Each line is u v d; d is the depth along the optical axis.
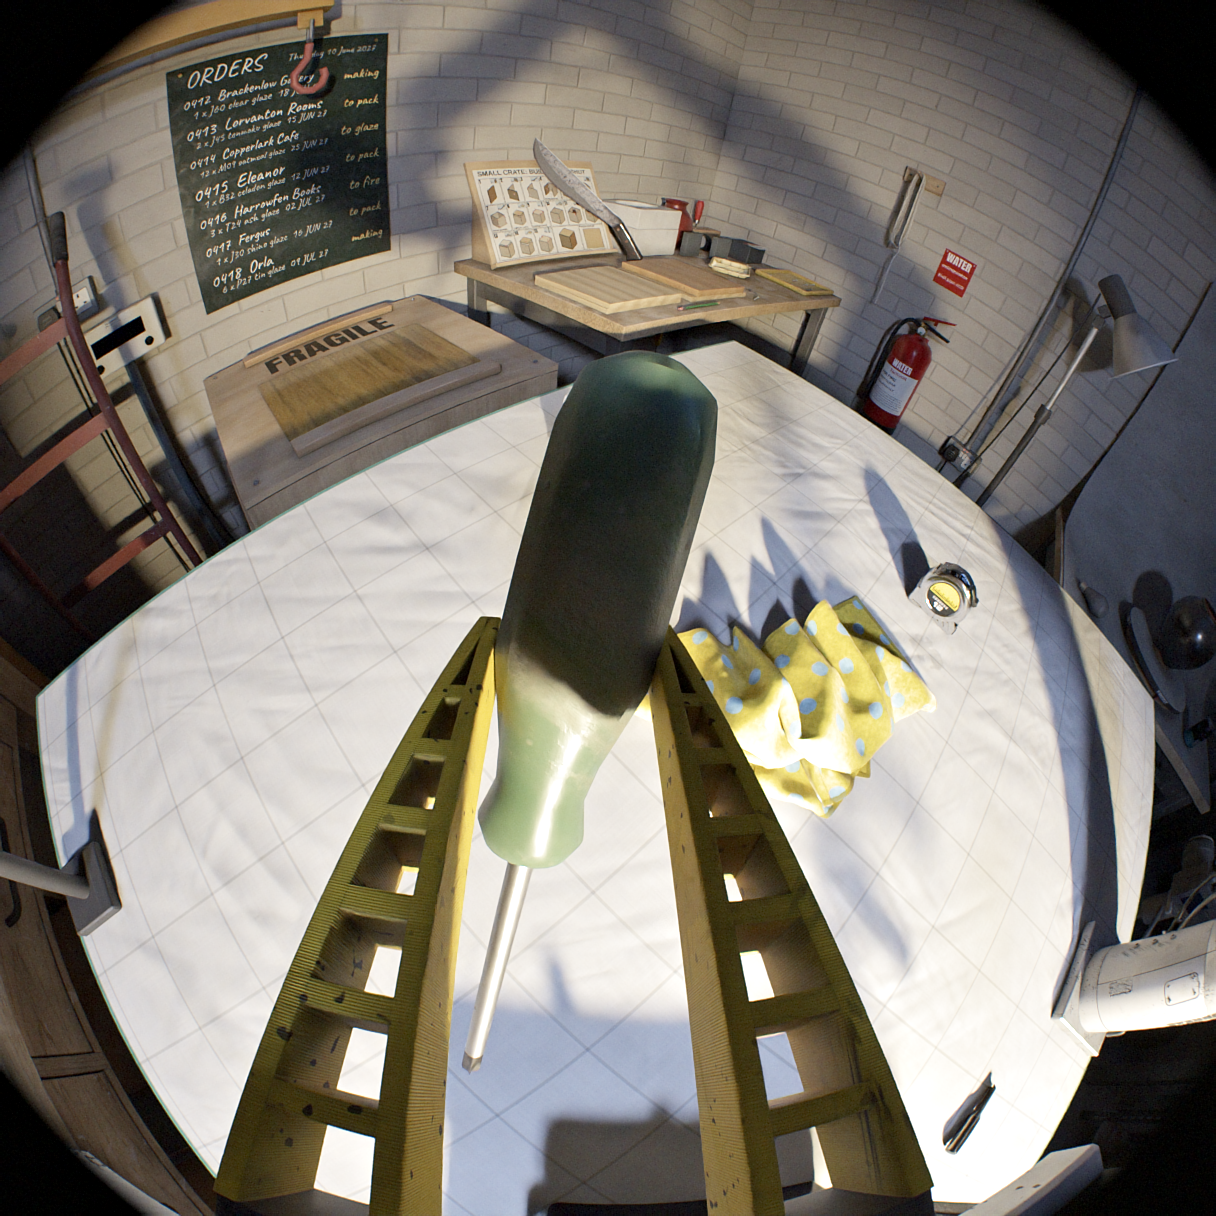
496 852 0.086
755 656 0.341
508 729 0.083
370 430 0.674
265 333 0.845
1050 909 0.261
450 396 0.746
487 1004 0.097
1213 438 0.540
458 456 0.481
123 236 0.394
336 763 0.290
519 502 0.450
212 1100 0.124
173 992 0.164
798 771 0.327
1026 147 0.539
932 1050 0.200
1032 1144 0.114
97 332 0.455
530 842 0.083
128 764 0.246
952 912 0.267
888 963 0.246
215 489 1.009
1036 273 0.809
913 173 0.874
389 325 0.922
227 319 0.740
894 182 0.954
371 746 0.301
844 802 0.318
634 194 1.258
